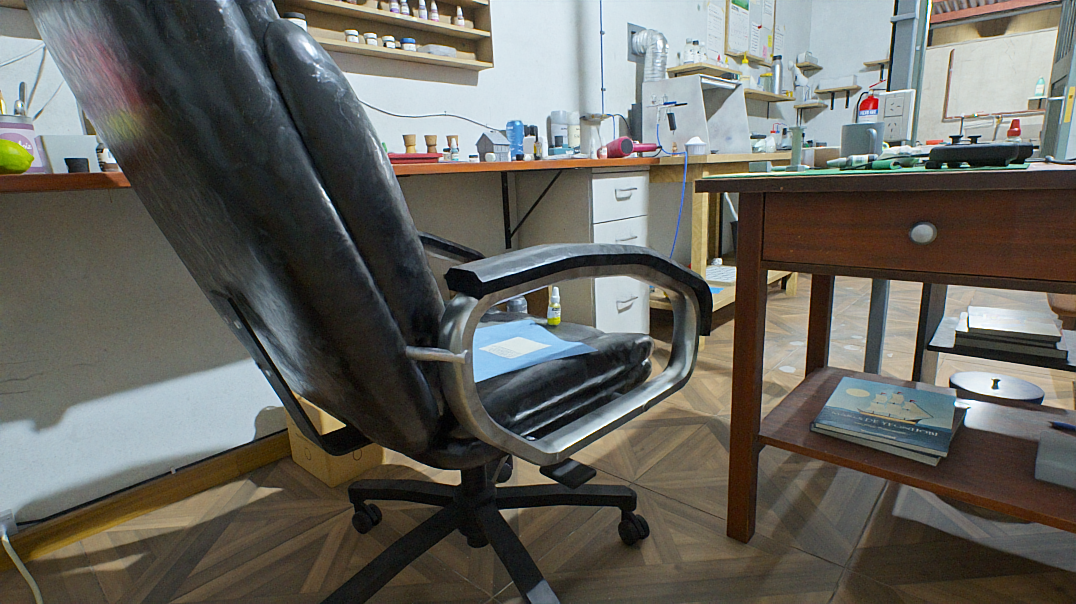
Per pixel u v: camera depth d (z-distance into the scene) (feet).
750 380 3.398
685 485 4.372
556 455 2.365
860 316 8.748
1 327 3.629
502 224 6.952
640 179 6.909
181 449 4.520
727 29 10.833
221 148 1.562
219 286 2.387
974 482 2.913
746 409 3.456
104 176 2.836
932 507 3.952
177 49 1.439
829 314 4.537
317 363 2.019
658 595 3.266
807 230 3.008
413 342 2.069
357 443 2.745
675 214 10.284
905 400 3.699
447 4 5.915
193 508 4.390
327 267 1.738
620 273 2.522
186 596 3.444
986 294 9.701
